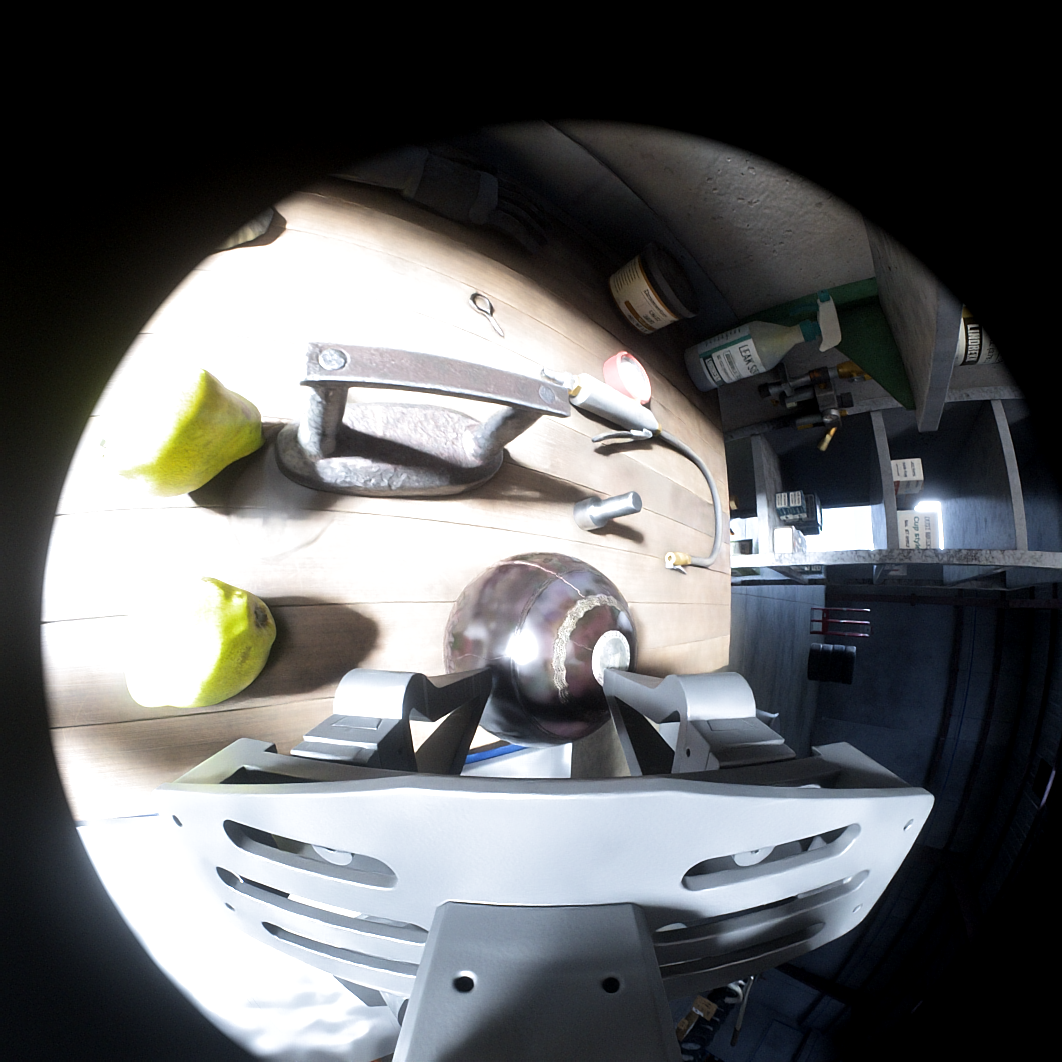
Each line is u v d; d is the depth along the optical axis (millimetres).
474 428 195
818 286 304
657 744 111
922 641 7600
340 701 70
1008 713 5188
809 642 7134
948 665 6915
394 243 148
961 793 6208
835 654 6684
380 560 193
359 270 140
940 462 693
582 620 157
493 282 213
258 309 106
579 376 264
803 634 6298
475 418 225
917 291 122
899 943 6621
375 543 190
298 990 179
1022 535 331
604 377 318
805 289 321
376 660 196
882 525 679
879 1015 5342
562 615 154
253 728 145
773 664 4346
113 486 77
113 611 87
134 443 56
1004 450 322
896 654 8311
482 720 171
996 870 3733
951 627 6805
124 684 92
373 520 187
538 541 277
